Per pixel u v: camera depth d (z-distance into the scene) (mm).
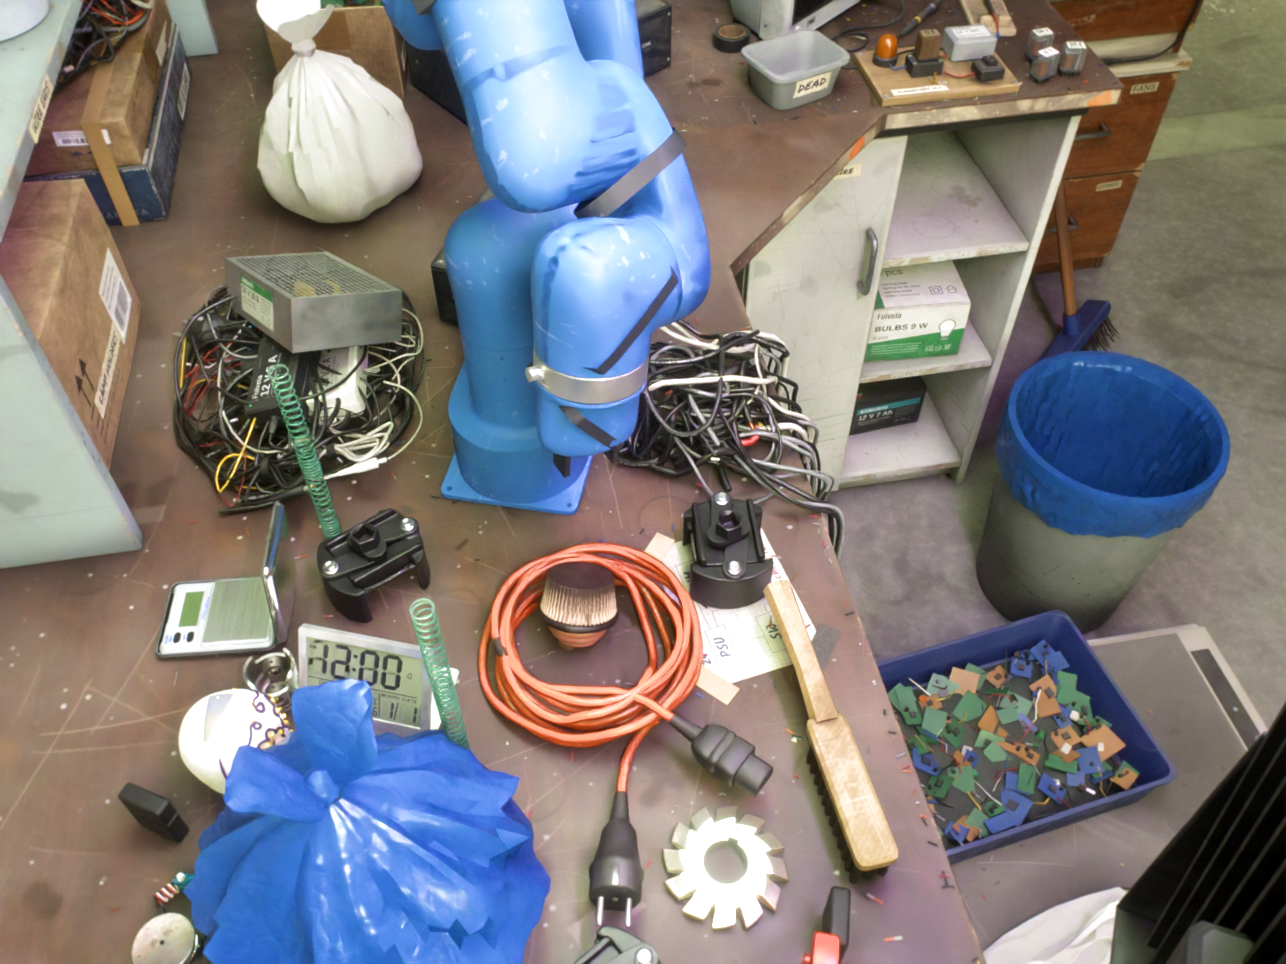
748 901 763
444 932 666
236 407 1069
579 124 665
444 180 1370
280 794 608
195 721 793
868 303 1757
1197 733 1631
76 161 1253
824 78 1449
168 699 892
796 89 1439
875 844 757
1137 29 2140
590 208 701
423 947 661
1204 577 2021
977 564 2027
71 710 886
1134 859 1508
